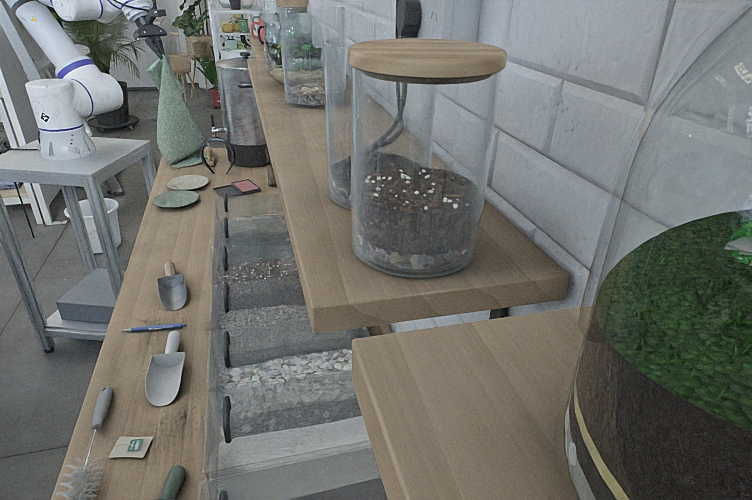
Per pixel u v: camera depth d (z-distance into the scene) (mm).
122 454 889
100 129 5600
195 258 1488
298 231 498
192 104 6837
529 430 186
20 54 3206
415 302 409
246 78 1990
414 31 620
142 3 1943
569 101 423
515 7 489
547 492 164
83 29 4968
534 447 179
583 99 406
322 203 558
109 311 2401
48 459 1961
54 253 3312
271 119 857
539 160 477
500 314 561
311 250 465
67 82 2077
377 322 409
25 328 2642
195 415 973
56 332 2407
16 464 1942
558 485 167
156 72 2019
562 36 424
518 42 489
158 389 1026
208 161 2165
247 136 2096
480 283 421
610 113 378
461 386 204
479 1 551
